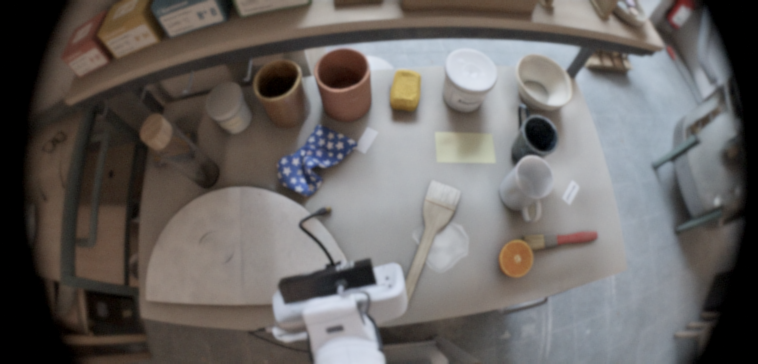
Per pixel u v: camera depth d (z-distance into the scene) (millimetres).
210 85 754
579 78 1740
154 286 562
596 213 644
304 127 703
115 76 370
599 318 1278
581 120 722
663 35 2015
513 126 710
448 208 638
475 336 1280
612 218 639
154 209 636
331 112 679
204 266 584
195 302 558
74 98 368
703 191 1115
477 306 584
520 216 643
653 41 412
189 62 400
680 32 1882
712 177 1027
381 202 651
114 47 356
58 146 518
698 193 1160
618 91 1728
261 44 403
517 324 1292
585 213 644
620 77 1771
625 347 1209
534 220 578
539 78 735
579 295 1325
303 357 1243
